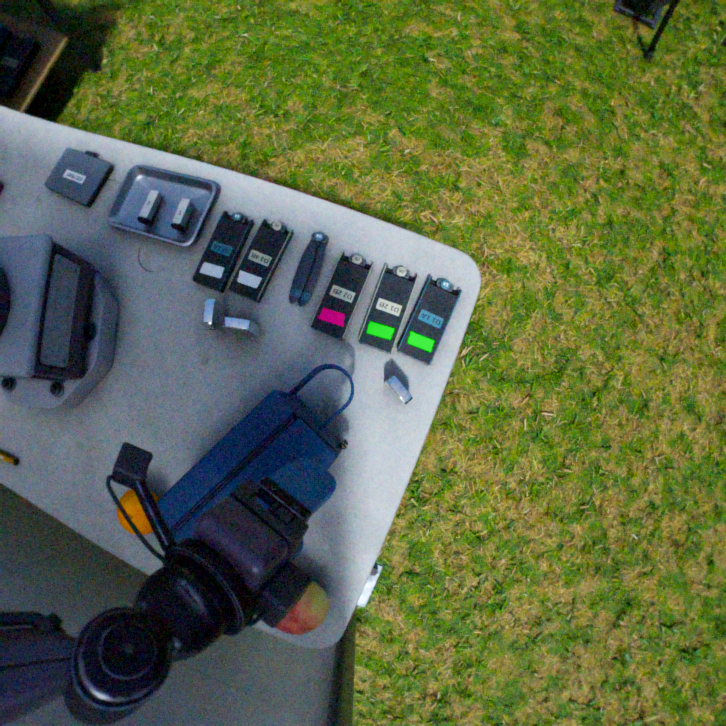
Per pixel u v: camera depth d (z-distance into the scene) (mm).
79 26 1524
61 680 156
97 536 555
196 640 201
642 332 1347
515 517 1273
